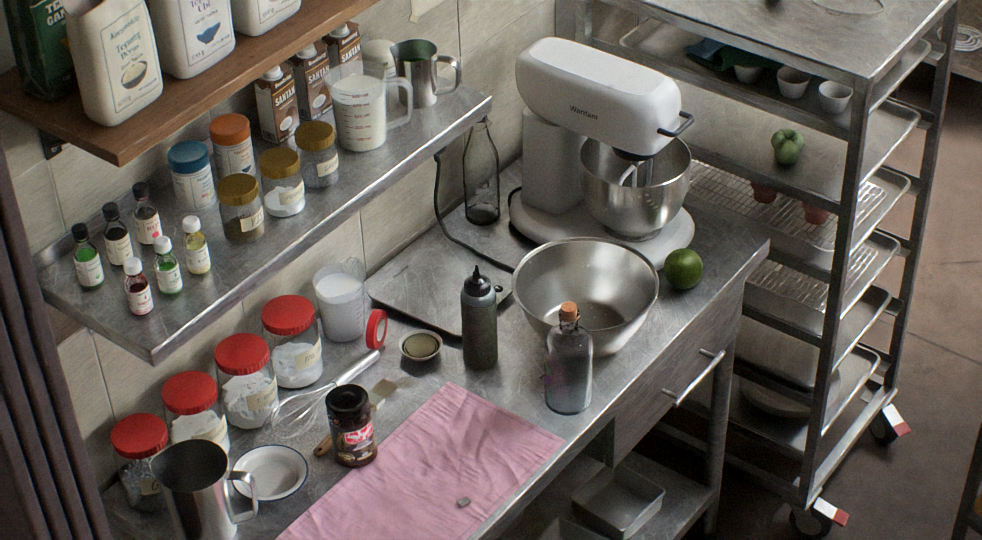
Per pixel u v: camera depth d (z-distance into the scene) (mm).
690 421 3673
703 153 2956
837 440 3603
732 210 3087
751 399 3350
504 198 2965
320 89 2361
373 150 2313
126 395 2364
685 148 2758
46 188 2065
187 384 2383
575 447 2464
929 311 3956
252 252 2128
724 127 3057
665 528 3149
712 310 2736
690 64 2931
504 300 2708
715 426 3121
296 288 2634
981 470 2985
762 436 3281
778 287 3151
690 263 2690
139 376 2374
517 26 2901
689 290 2734
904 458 3547
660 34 3022
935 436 3598
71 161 2085
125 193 2199
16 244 1399
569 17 3046
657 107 2595
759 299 3154
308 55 2309
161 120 1815
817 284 3155
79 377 2259
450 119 2372
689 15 2765
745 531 3393
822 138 3019
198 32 1861
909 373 3774
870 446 3583
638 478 3201
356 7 2026
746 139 3022
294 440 2470
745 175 2918
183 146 2185
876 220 3045
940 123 3059
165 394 2366
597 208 2728
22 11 1774
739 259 2799
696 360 2779
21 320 1440
